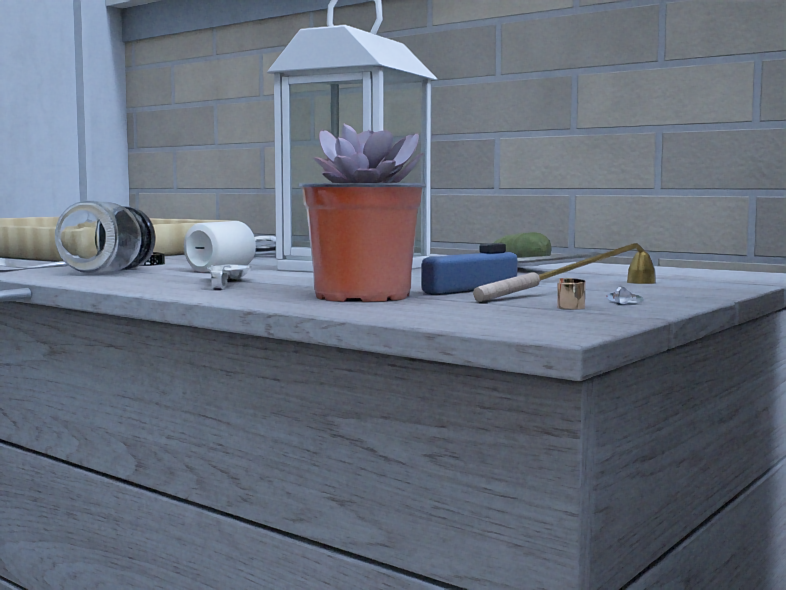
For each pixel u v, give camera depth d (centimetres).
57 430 86.4
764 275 89.9
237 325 66.3
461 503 58.1
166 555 77.6
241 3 149.9
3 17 151.7
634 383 57.9
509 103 121.3
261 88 149.4
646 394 59.5
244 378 69.6
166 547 77.5
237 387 70.2
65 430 85.6
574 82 115.3
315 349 64.8
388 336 57.7
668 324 59.1
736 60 102.8
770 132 101.3
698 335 63.6
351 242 67.7
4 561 95.0
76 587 86.8
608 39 112.0
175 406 75.1
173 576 77.3
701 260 107.3
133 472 79.5
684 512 66.7
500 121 122.4
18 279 85.8
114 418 80.5
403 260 69.5
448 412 58.1
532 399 54.2
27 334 88.2
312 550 66.7
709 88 105.0
